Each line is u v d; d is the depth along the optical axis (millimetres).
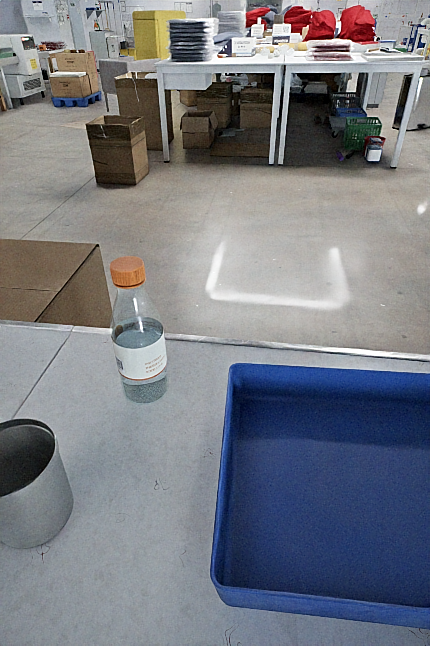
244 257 2691
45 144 5134
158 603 332
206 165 4330
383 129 5462
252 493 401
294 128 5613
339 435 454
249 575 343
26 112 6836
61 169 4295
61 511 370
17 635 317
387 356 559
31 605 333
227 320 2142
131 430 470
